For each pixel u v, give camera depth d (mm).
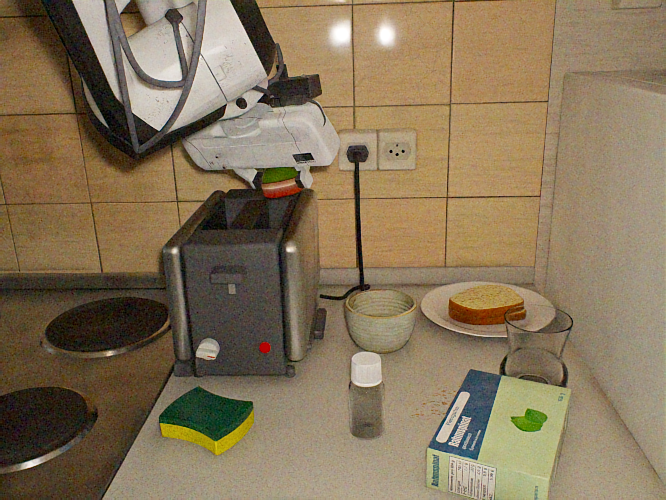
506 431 626
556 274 967
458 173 1047
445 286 1048
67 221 1116
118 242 1124
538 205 1057
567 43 976
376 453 675
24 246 1137
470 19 968
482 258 1094
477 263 1097
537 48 976
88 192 1098
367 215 1080
